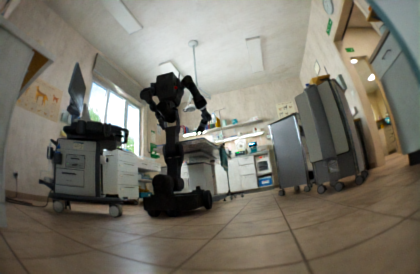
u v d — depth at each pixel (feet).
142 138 14.314
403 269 0.258
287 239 1.516
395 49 2.278
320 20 8.223
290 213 2.810
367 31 9.330
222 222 3.150
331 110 3.971
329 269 0.681
